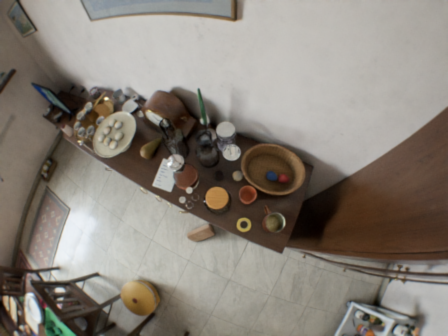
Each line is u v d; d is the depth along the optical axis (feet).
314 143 2.576
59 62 3.256
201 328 4.423
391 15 0.638
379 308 3.803
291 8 1.050
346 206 2.444
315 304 4.584
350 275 4.817
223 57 1.875
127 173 3.039
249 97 2.345
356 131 1.921
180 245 5.293
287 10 1.083
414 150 1.274
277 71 1.758
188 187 2.481
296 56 1.480
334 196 3.027
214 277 4.987
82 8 1.448
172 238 5.358
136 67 2.619
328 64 1.381
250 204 2.860
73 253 5.048
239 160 3.089
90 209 5.609
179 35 1.751
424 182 1.036
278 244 2.658
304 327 4.329
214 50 1.820
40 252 4.895
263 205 2.852
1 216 3.820
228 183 2.969
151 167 3.068
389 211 1.435
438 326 1.280
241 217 2.799
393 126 1.506
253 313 4.592
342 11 0.862
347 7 0.808
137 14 1.494
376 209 1.681
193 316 4.562
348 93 1.539
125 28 1.805
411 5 0.448
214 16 1.344
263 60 1.702
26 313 2.015
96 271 4.902
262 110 2.474
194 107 3.151
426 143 1.096
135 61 2.470
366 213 1.855
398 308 3.161
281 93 2.027
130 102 3.515
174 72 2.444
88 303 3.285
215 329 4.417
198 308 4.656
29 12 1.279
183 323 4.469
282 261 5.104
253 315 4.569
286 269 5.021
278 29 1.294
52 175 6.046
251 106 2.499
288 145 2.960
